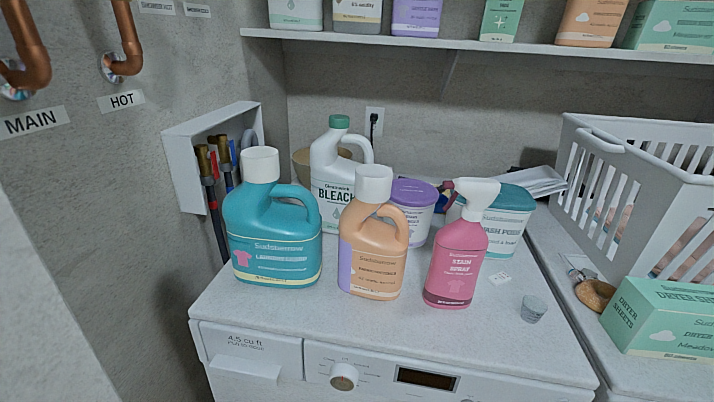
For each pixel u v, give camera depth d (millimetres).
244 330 549
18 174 383
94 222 488
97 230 495
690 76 959
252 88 936
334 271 657
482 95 1098
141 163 564
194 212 677
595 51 722
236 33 816
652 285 508
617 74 1004
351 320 549
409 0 799
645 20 755
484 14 804
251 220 539
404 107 1160
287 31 808
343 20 843
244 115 888
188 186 647
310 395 616
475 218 490
